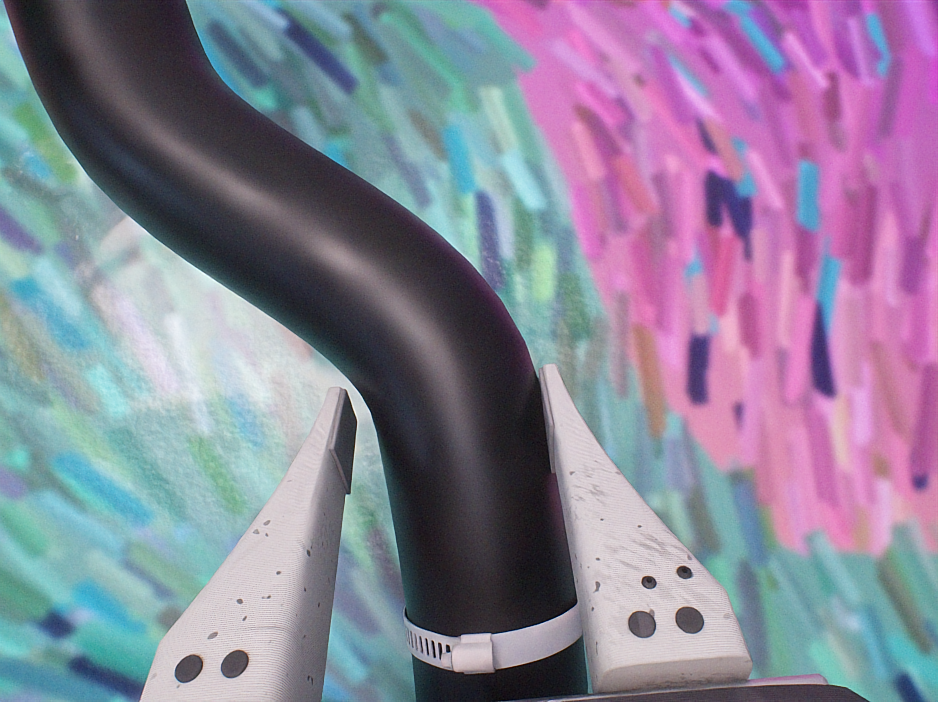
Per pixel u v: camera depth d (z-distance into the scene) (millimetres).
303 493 136
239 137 156
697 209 277
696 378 266
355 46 282
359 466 256
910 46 292
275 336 262
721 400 265
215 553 249
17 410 254
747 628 252
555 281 270
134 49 158
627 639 104
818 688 93
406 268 150
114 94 155
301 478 139
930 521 261
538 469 153
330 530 141
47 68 159
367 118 278
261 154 155
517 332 162
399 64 282
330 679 244
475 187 275
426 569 149
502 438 148
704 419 264
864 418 266
